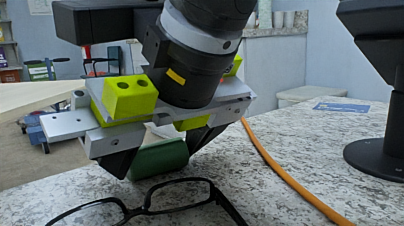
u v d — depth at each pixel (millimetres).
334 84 1814
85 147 212
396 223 204
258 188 262
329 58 1801
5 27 4881
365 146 320
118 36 226
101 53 5094
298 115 478
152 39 193
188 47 189
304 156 322
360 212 218
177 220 224
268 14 1711
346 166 292
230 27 185
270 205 235
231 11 176
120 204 209
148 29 194
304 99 1590
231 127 439
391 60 271
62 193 276
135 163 275
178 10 181
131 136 222
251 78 1655
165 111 222
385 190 245
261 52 1663
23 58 5144
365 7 227
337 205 229
